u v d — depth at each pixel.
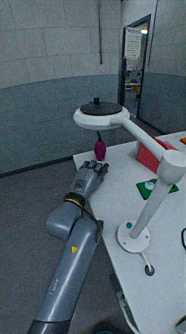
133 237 0.292
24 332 0.565
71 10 0.832
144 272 0.253
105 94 1.440
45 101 1.271
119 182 0.477
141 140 0.171
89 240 0.237
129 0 1.937
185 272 0.241
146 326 0.180
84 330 0.582
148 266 0.252
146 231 0.310
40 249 0.968
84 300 0.701
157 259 0.271
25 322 0.602
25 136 1.439
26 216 1.212
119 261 0.276
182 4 1.216
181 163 0.118
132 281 0.241
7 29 0.783
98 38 1.030
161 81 2.011
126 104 4.209
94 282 0.784
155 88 2.202
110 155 0.607
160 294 0.217
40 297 0.710
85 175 0.369
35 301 0.691
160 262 0.265
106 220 0.364
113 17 0.943
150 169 0.516
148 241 0.289
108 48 1.114
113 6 0.886
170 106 2.016
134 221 0.335
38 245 0.993
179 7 1.262
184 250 0.278
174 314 0.189
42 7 0.766
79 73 1.198
